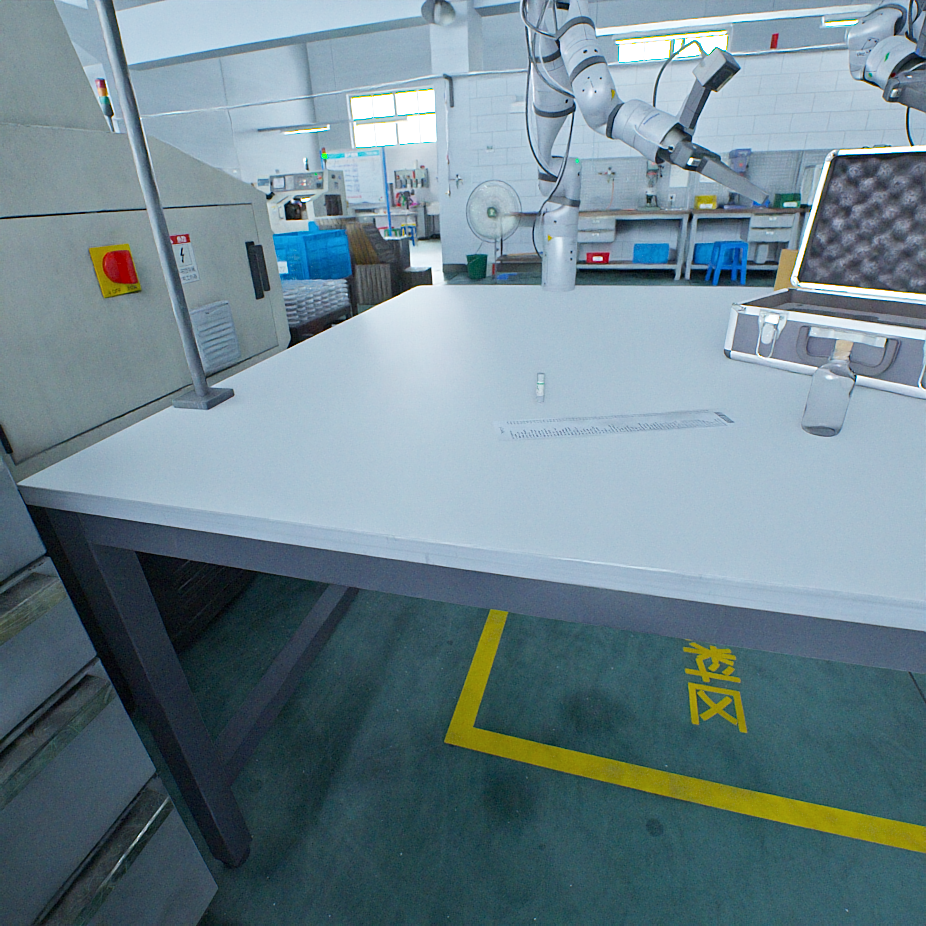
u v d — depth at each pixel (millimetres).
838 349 537
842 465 508
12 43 814
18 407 855
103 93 2622
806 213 5852
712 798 971
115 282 994
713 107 6137
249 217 1342
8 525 467
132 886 636
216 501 496
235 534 486
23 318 848
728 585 373
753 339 789
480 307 1295
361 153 9890
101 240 965
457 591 457
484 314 1217
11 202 810
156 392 1122
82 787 560
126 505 510
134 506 508
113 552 604
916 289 789
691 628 410
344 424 653
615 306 1244
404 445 591
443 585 459
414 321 1179
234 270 1311
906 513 430
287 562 499
